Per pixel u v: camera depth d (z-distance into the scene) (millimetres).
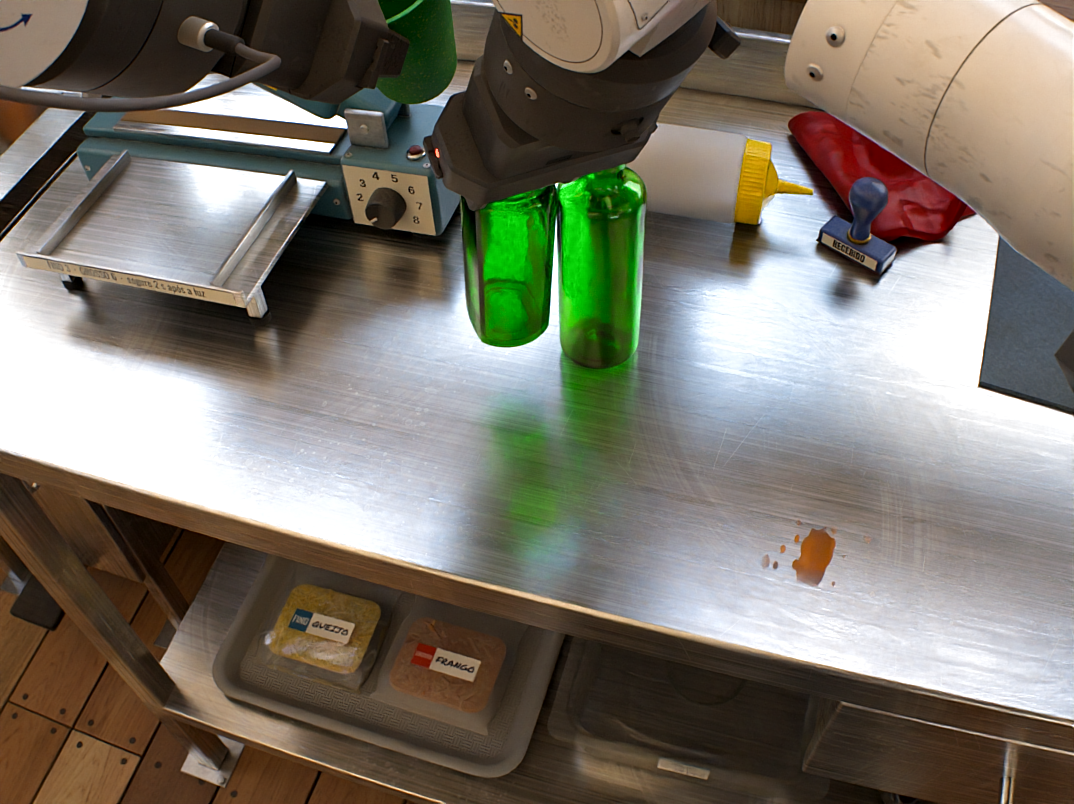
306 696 1263
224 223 801
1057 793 618
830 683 589
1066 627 579
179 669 1300
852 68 284
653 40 347
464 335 772
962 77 263
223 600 1363
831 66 288
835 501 653
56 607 1482
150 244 792
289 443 718
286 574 1378
